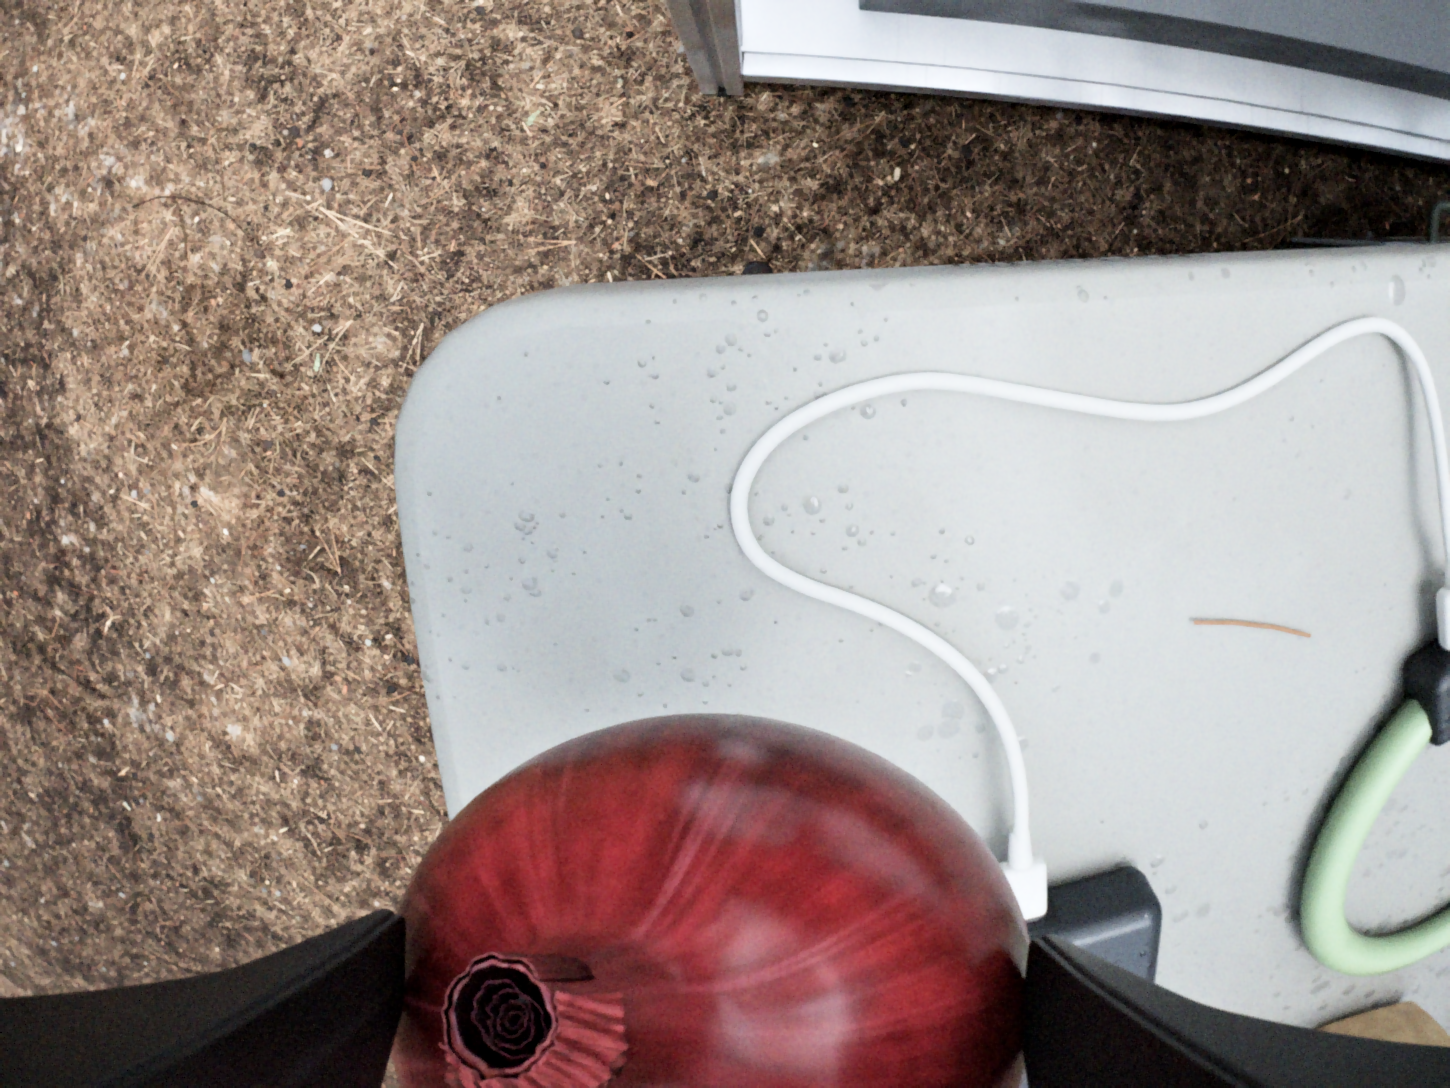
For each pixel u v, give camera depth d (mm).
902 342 190
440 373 199
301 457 982
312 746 1015
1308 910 183
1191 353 186
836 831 81
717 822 82
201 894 1060
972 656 194
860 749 100
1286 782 192
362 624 993
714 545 196
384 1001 72
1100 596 191
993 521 192
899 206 914
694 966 68
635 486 197
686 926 72
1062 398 185
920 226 914
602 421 196
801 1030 64
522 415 197
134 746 1042
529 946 72
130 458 1001
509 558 200
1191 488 188
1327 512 186
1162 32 688
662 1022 62
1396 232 870
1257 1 628
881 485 193
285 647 1005
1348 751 190
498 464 198
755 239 926
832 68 768
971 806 198
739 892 74
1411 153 731
